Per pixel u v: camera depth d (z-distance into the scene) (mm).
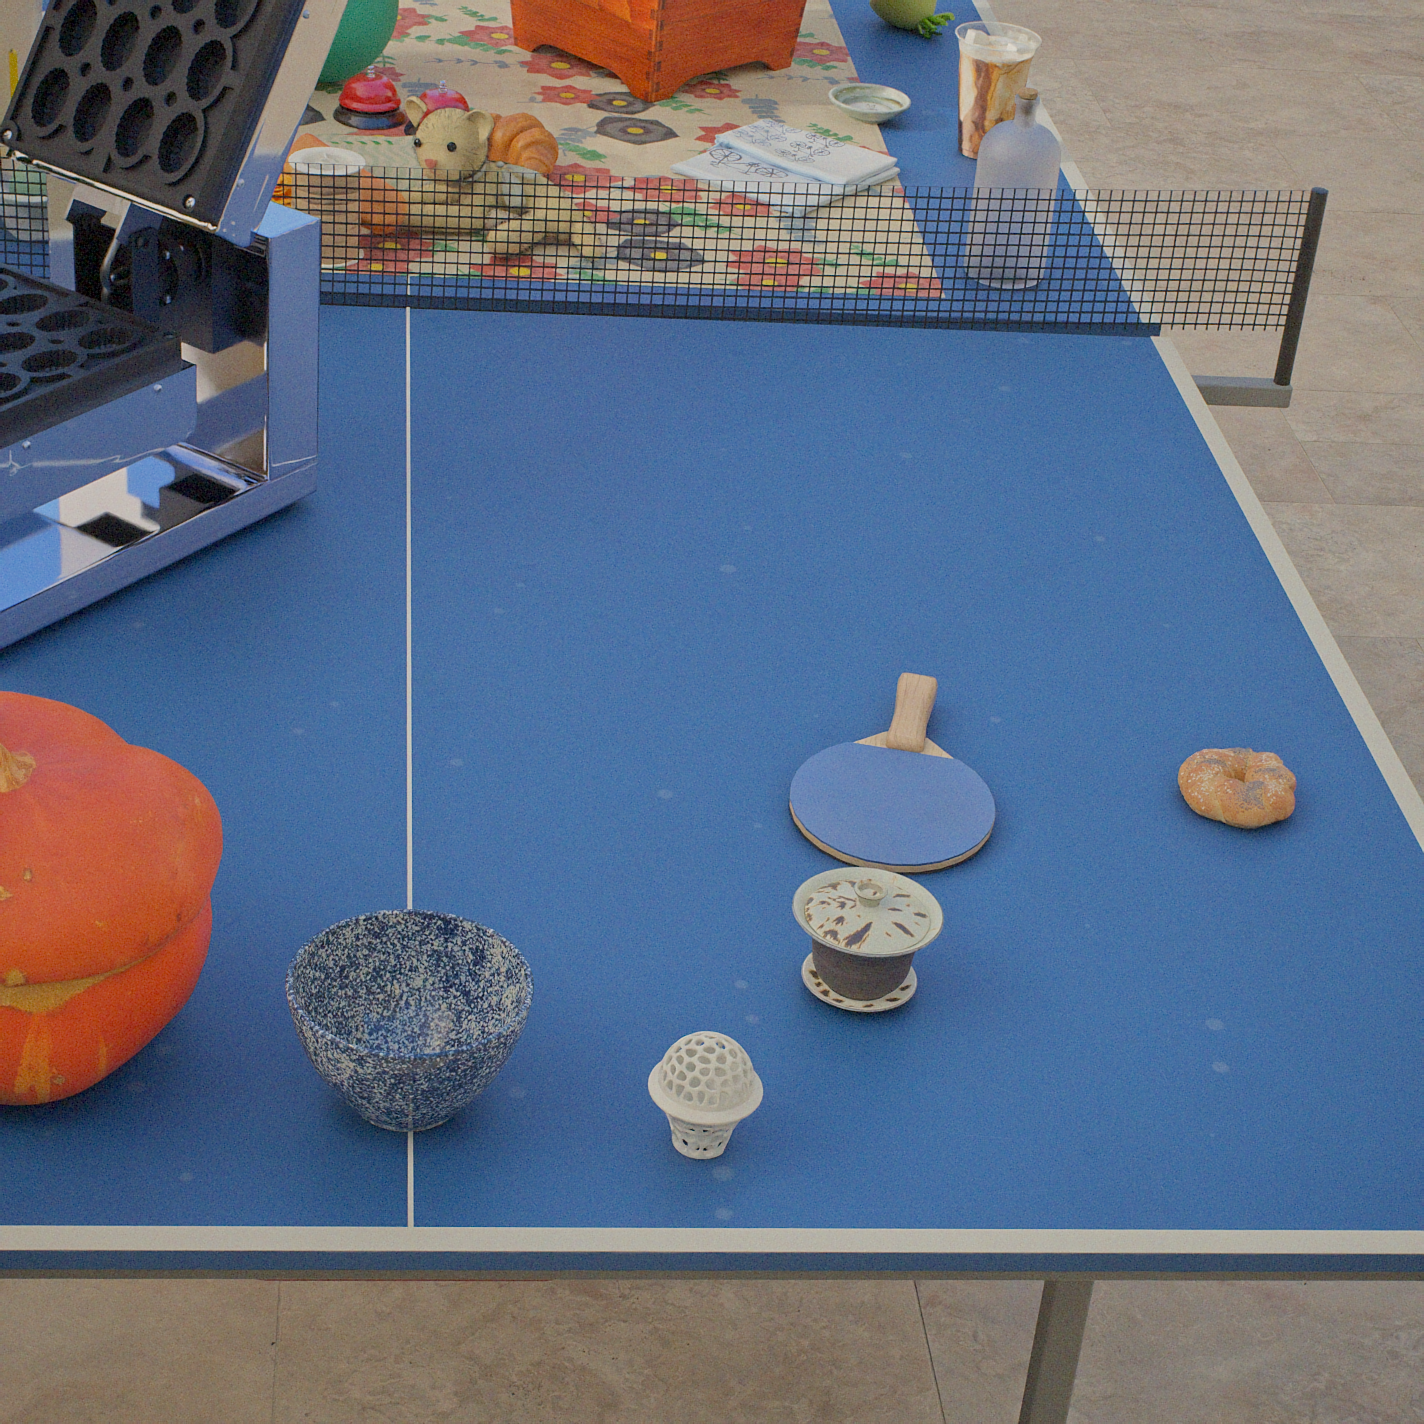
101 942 1657
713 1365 2699
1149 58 6131
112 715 2146
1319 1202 1778
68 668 2198
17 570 2235
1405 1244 1750
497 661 2258
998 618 2381
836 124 3367
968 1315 2784
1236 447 4510
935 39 3668
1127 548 2507
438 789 2096
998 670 2308
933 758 2154
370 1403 2623
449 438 2586
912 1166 1777
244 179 2251
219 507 2352
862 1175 1766
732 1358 2709
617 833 2065
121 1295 2716
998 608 2396
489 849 2035
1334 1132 1838
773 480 2565
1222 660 2351
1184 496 2603
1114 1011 1930
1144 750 2220
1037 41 6169
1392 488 4428
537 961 1927
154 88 2258
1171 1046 1902
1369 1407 2720
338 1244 1676
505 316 2825
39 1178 1705
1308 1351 2779
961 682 2287
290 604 2309
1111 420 2730
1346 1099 1868
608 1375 2677
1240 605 2434
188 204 2231
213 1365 2648
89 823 1673
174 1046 1820
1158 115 5822
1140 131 5731
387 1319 2717
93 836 1669
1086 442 2684
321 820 2049
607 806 2094
